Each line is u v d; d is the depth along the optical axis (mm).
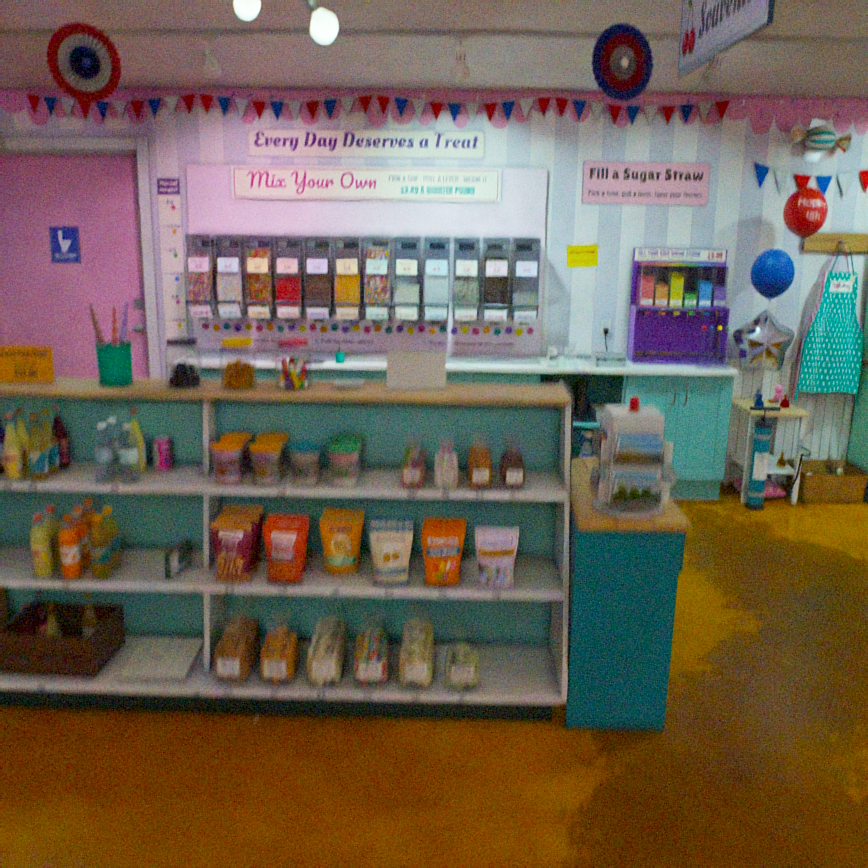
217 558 3003
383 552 2974
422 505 3246
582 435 5528
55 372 5901
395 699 3012
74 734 2958
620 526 2845
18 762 2797
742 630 3787
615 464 2842
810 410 5779
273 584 3005
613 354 5447
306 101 5360
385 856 2415
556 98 5327
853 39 4336
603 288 5619
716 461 5434
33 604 3298
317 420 3175
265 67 4970
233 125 5420
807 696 3258
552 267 5594
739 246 5537
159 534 3295
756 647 3635
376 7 4080
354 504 3250
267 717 3085
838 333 5515
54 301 5783
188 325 5731
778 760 2866
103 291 5761
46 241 5688
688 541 4835
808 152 5383
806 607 4018
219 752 2876
